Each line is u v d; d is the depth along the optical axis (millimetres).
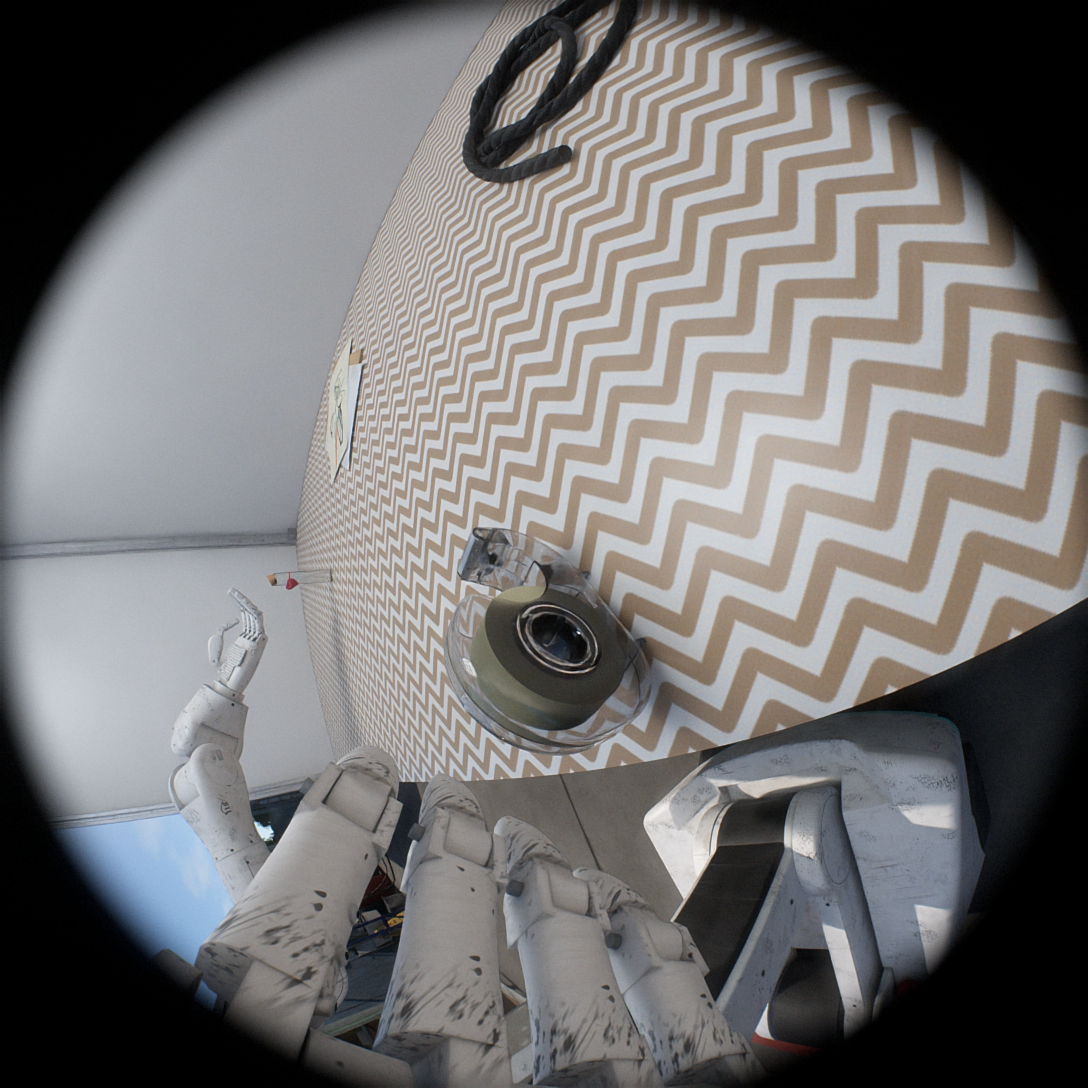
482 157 227
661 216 136
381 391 406
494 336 234
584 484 183
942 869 266
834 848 360
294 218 397
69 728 496
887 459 89
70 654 564
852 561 100
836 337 96
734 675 131
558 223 184
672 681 151
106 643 641
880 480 92
